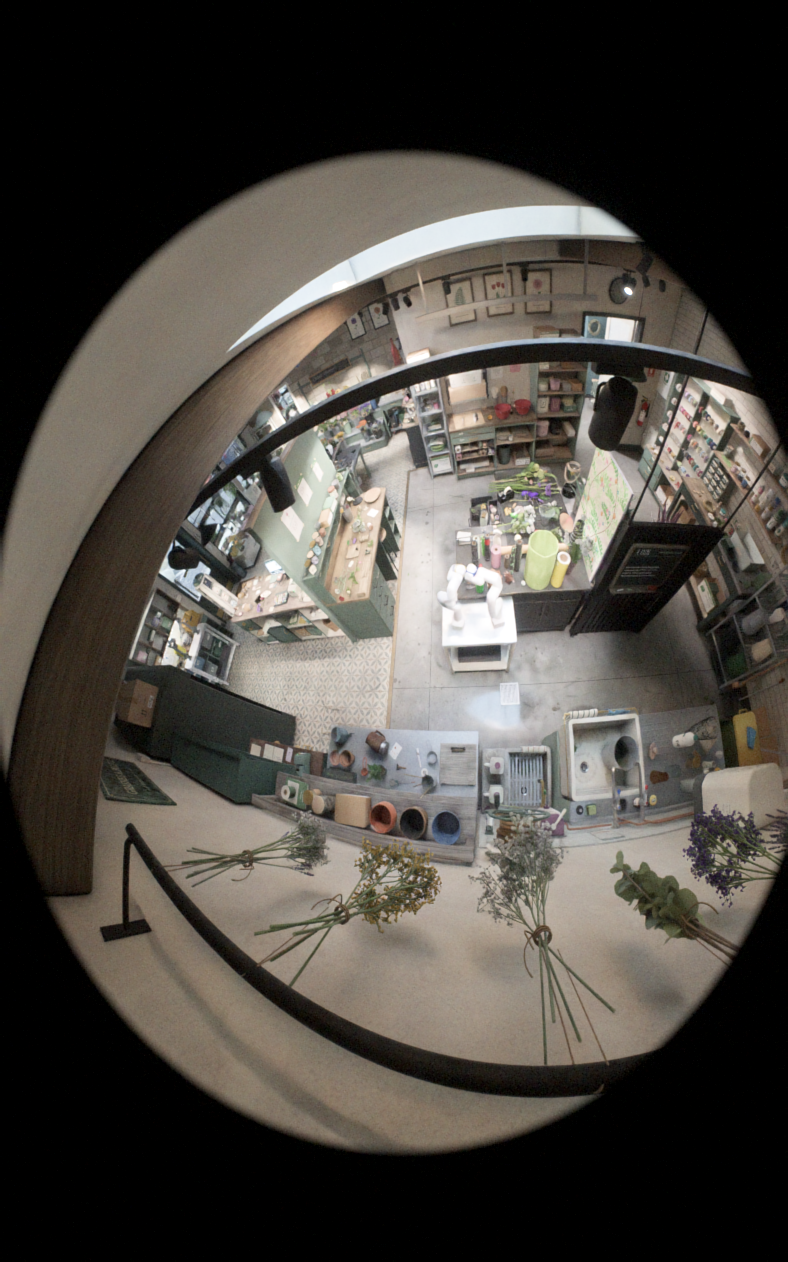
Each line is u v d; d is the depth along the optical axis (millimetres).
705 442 1588
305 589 2558
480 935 470
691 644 2048
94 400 59
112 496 310
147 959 177
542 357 284
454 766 1873
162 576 3524
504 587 2227
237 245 55
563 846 1028
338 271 769
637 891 269
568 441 3448
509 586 2214
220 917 372
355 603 2808
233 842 785
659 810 1151
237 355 569
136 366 79
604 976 247
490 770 1996
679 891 179
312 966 330
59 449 51
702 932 116
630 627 2329
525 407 2872
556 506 2330
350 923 501
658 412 2311
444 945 440
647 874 283
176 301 60
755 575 1221
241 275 92
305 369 4250
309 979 296
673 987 147
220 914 381
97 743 292
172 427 421
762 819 383
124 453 220
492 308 2099
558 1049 150
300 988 270
